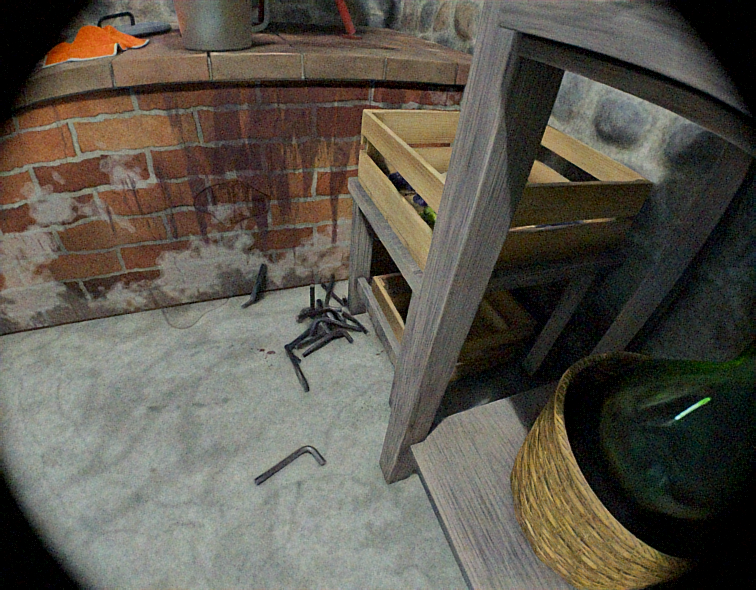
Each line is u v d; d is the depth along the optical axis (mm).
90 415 714
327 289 1064
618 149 671
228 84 676
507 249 558
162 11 1146
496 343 844
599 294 777
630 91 152
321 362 892
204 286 969
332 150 845
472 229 305
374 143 657
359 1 1347
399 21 1389
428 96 835
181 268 908
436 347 410
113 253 813
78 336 862
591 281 703
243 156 782
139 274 875
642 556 308
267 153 797
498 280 570
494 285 575
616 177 638
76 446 659
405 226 591
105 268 829
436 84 821
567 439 400
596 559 367
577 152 709
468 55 948
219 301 1012
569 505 381
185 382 808
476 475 556
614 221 620
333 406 805
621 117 636
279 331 953
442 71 793
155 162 721
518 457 548
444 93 843
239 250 935
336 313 983
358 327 971
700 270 564
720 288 535
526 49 204
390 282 953
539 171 816
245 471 678
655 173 610
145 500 610
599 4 135
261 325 962
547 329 840
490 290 580
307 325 978
